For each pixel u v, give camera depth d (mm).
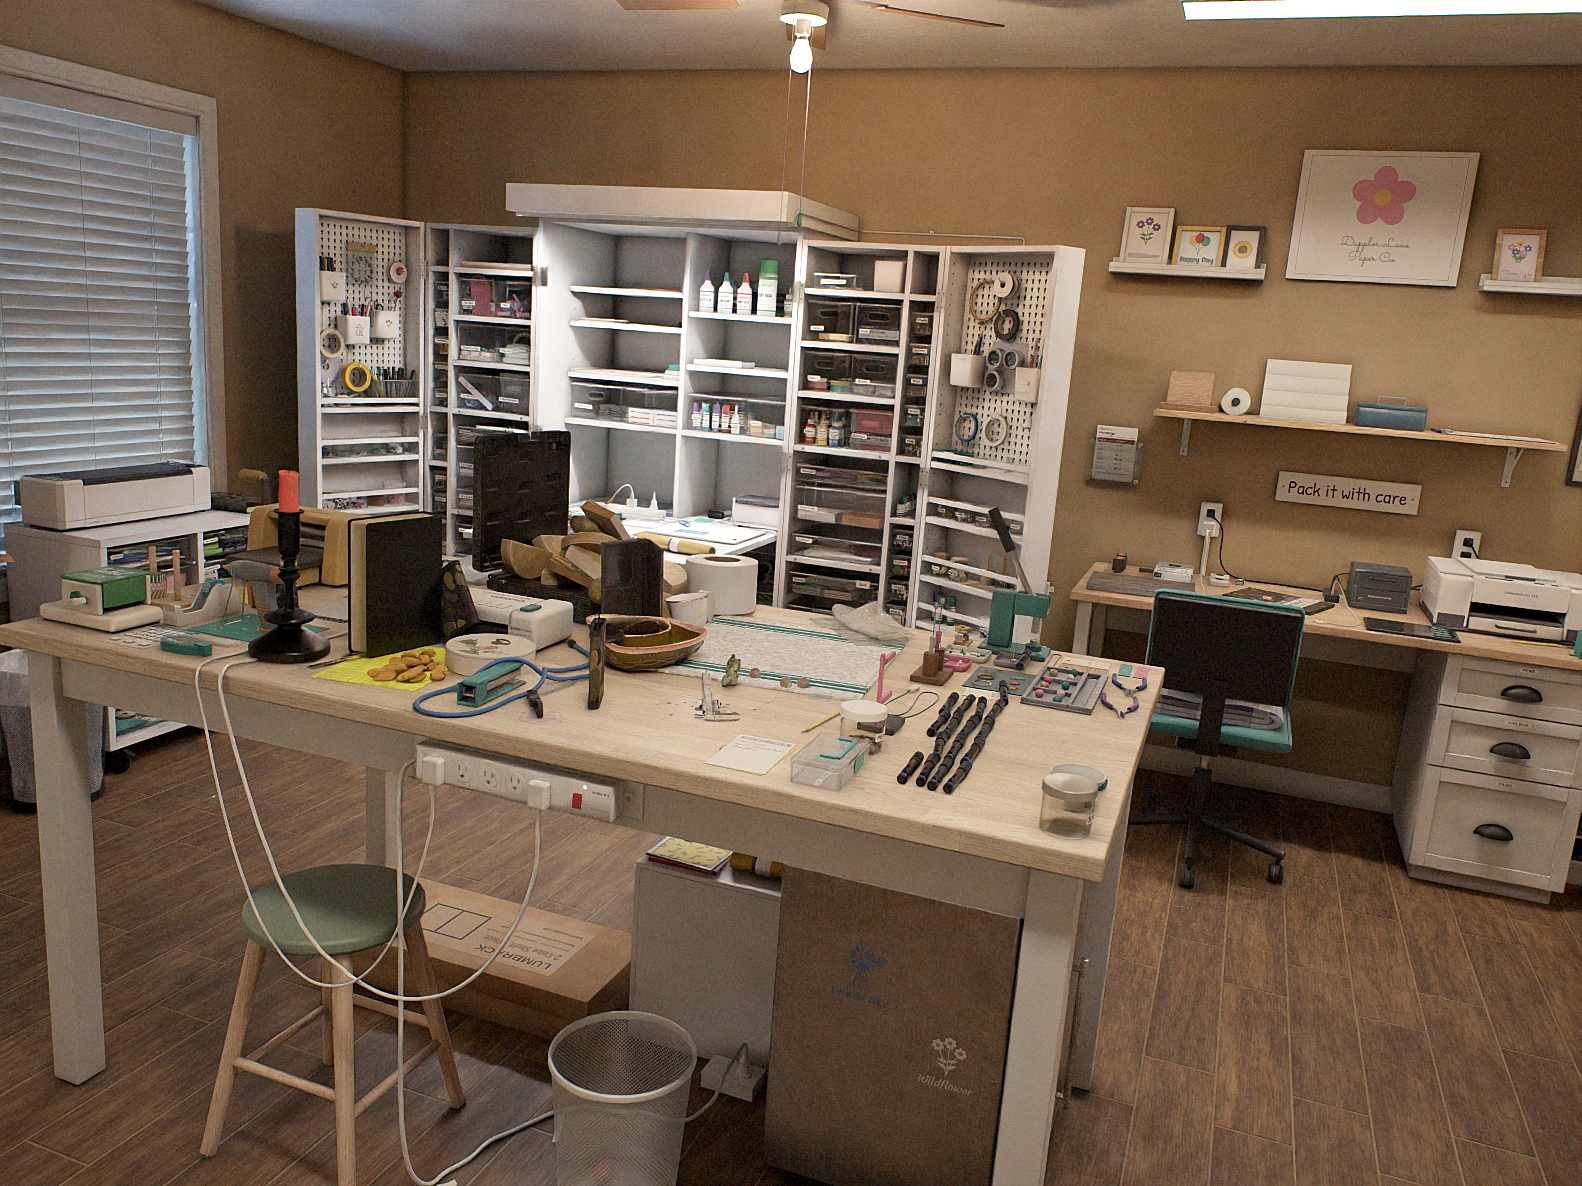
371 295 4477
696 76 4657
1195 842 3578
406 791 3804
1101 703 2120
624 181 4839
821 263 4175
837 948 2046
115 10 3847
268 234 4555
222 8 4186
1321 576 4166
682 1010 2534
